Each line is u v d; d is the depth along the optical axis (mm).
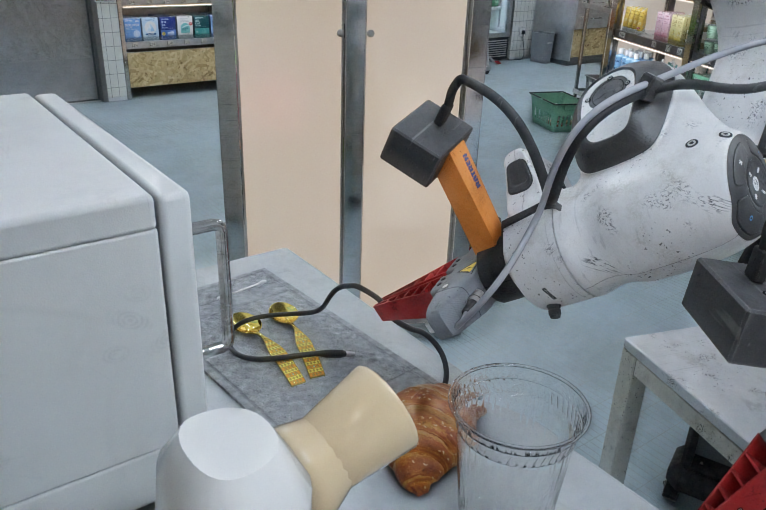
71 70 5493
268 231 2291
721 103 621
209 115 5351
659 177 477
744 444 805
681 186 465
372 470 283
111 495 536
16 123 620
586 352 2496
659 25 4376
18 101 693
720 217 455
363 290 701
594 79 5370
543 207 523
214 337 803
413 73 2162
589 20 7788
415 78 2169
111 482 532
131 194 471
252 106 2117
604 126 522
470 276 585
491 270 581
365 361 769
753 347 359
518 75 7264
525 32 8104
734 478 481
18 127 609
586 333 2614
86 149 558
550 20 7927
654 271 498
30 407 473
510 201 572
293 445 270
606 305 2817
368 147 2234
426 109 583
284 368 736
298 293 905
